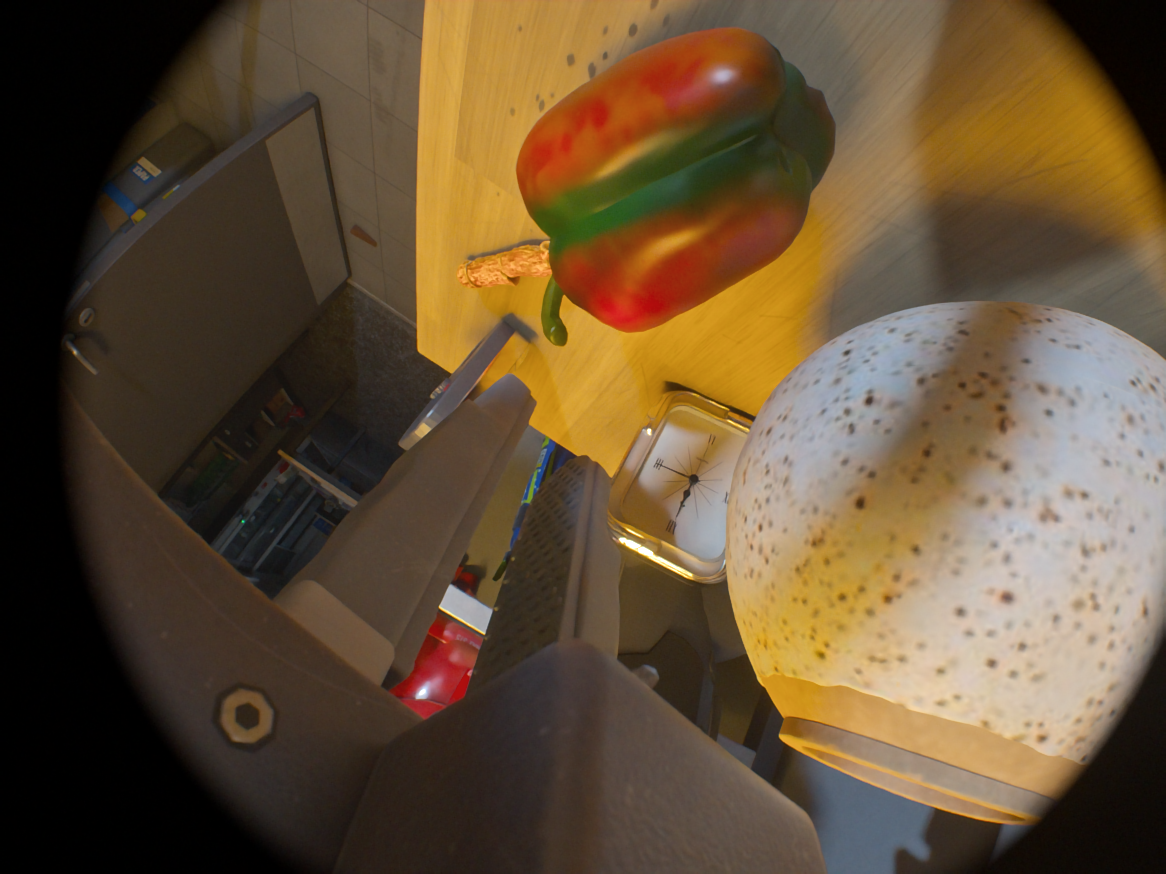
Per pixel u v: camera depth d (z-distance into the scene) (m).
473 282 0.287
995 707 0.082
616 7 0.148
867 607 0.097
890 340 0.121
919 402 0.103
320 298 2.156
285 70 1.386
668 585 0.309
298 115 1.392
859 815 0.386
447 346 0.408
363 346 3.017
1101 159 0.116
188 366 1.575
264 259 1.654
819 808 0.424
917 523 0.093
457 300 0.341
